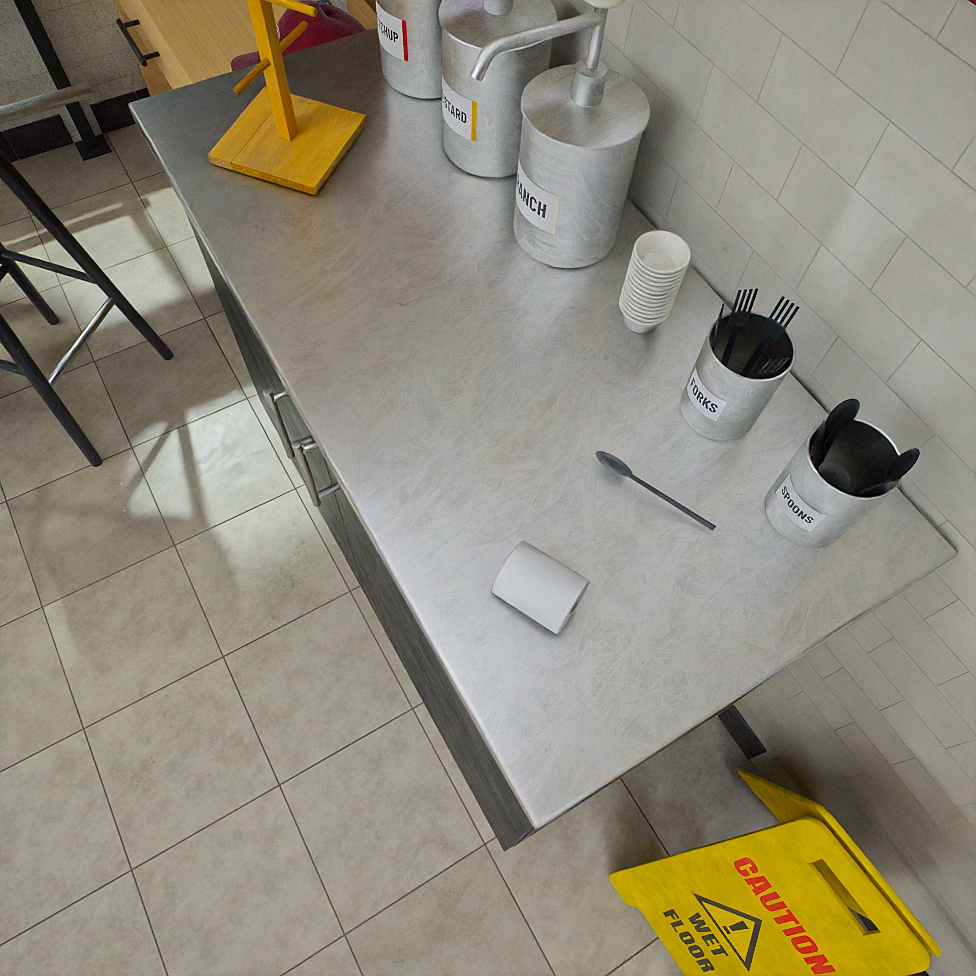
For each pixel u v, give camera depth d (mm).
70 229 2251
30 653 1666
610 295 1018
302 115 1143
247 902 1459
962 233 700
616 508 869
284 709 1629
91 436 1926
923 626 975
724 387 830
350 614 1732
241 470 1895
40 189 2323
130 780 1553
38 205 1539
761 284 959
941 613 937
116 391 1991
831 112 764
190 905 1453
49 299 2126
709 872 1217
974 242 694
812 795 1443
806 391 956
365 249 1041
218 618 1717
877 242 784
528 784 728
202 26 1505
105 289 1771
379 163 1122
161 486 1867
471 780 1357
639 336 987
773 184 870
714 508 873
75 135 2412
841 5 705
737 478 893
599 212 956
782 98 808
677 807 1565
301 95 1187
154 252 2221
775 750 1495
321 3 1382
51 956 1407
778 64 794
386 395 930
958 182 683
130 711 1616
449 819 1539
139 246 2229
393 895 1473
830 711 1257
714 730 1640
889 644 1049
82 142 2418
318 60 1229
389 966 1418
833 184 799
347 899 1467
